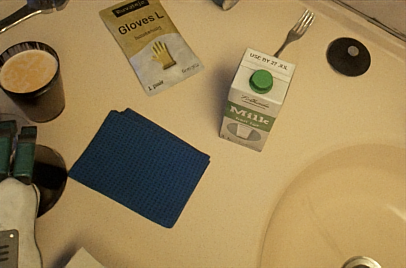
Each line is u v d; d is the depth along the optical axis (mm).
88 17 888
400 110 913
